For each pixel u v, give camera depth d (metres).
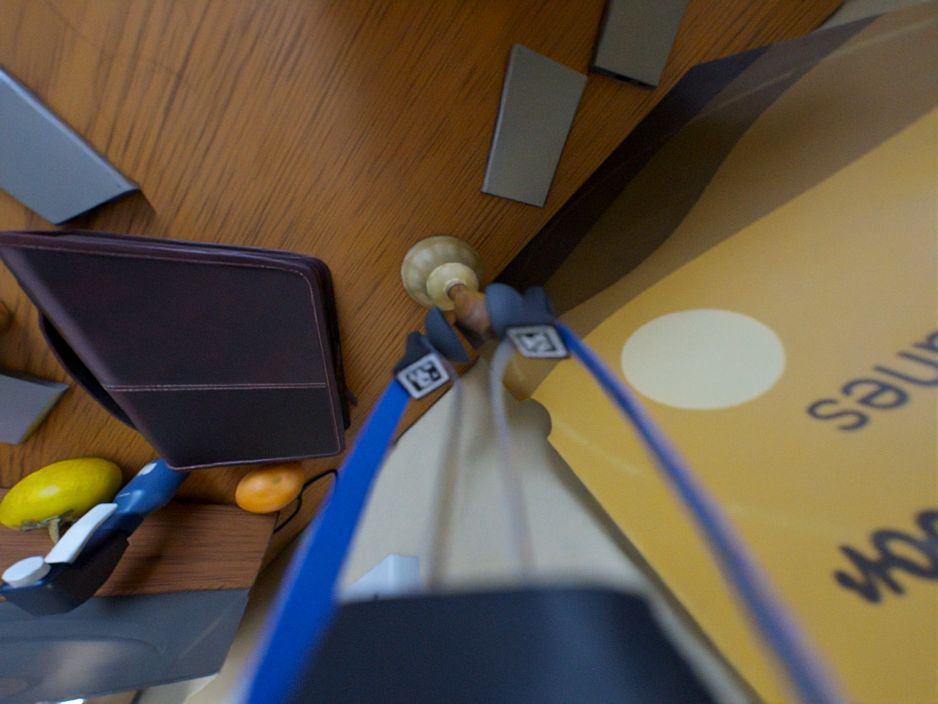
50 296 0.162
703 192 0.162
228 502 0.375
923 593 0.075
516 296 0.123
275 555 0.489
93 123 0.156
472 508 0.223
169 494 0.283
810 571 0.088
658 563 0.112
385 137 0.190
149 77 0.151
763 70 0.167
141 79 0.151
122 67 0.147
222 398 0.229
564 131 0.207
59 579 0.189
